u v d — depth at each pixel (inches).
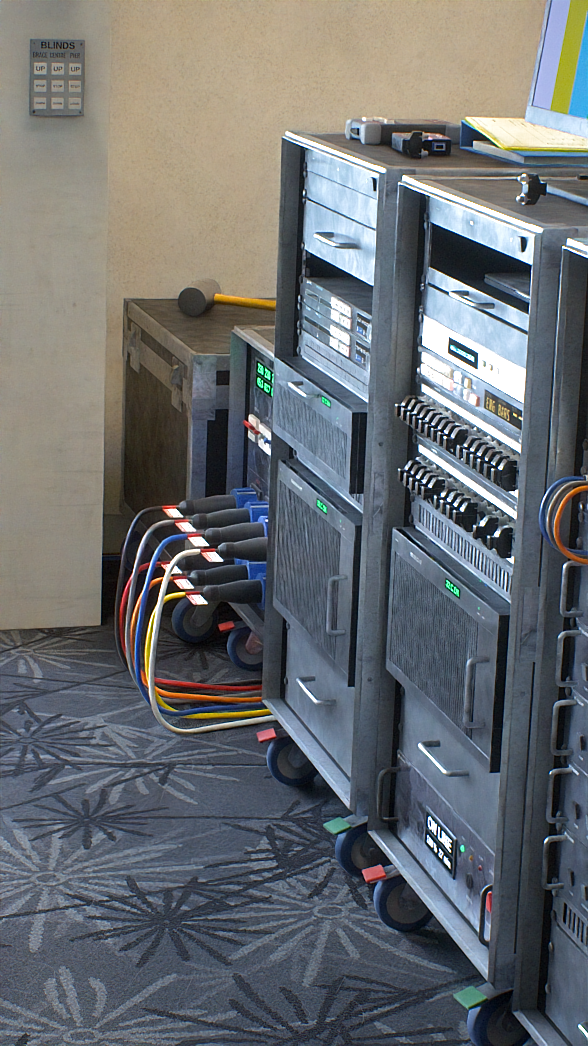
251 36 212.84
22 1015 130.65
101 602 206.57
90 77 188.14
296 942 141.07
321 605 151.70
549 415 116.91
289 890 148.39
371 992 135.01
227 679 187.67
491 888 124.83
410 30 216.71
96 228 191.36
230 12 211.77
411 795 139.59
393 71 217.26
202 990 134.45
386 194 137.24
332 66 215.57
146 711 179.66
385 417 140.79
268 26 213.03
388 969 137.99
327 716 155.66
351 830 149.35
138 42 210.20
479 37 218.67
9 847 153.34
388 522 138.74
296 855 153.84
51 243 190.67
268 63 213.89
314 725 158.66
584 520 113.45
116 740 173.31
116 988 134.28
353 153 144.89
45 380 193.40
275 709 164.11
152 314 204.39
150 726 176.48
